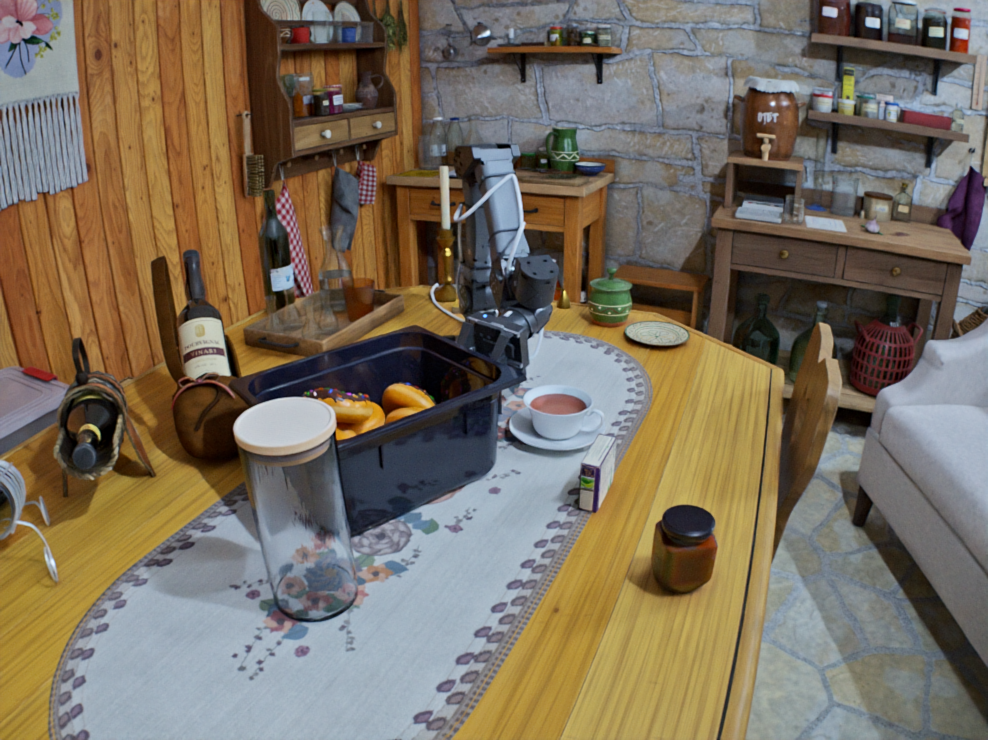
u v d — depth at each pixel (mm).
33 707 575
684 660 669
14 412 1326
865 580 1787
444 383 1084
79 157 1695
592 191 2754
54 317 1728
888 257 2202
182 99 2001
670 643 693
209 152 2168
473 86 3154
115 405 960
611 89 2891
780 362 2834
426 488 917
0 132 1443
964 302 2539
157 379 1324
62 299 1751
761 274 2917
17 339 1623
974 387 1752
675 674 653
